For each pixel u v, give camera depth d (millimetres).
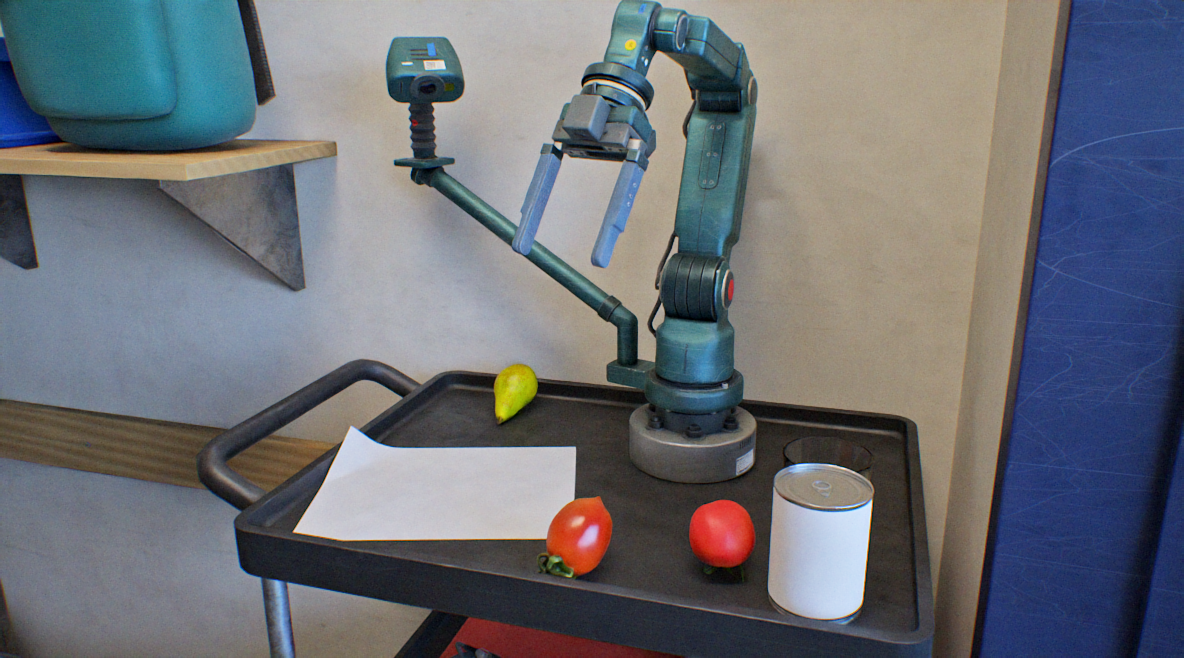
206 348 1443
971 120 1019
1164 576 694
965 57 1003
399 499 955
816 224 1103
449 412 1192
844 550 716
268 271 1275
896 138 1048
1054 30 691
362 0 1197
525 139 1184
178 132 1082
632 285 1197
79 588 1698
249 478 1465
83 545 1661
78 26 1015
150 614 1659
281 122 1286
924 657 691
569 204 1191
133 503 1591
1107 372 678
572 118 806
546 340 1258
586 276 1213
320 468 992
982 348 945
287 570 848
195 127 1082
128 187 1400
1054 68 656
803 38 1048
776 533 743
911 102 1033
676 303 974
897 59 1024
